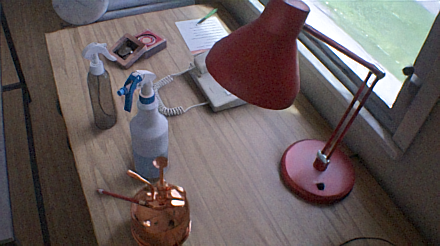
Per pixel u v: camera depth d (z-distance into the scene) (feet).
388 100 2.629
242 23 4.193
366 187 2.722
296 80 1.640
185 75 3.400
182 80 3.349
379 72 2.146
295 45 1.587
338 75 3.002
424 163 2.398
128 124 2.936
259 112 3.161
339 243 2.391
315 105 3.370
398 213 2.584
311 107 3.264
